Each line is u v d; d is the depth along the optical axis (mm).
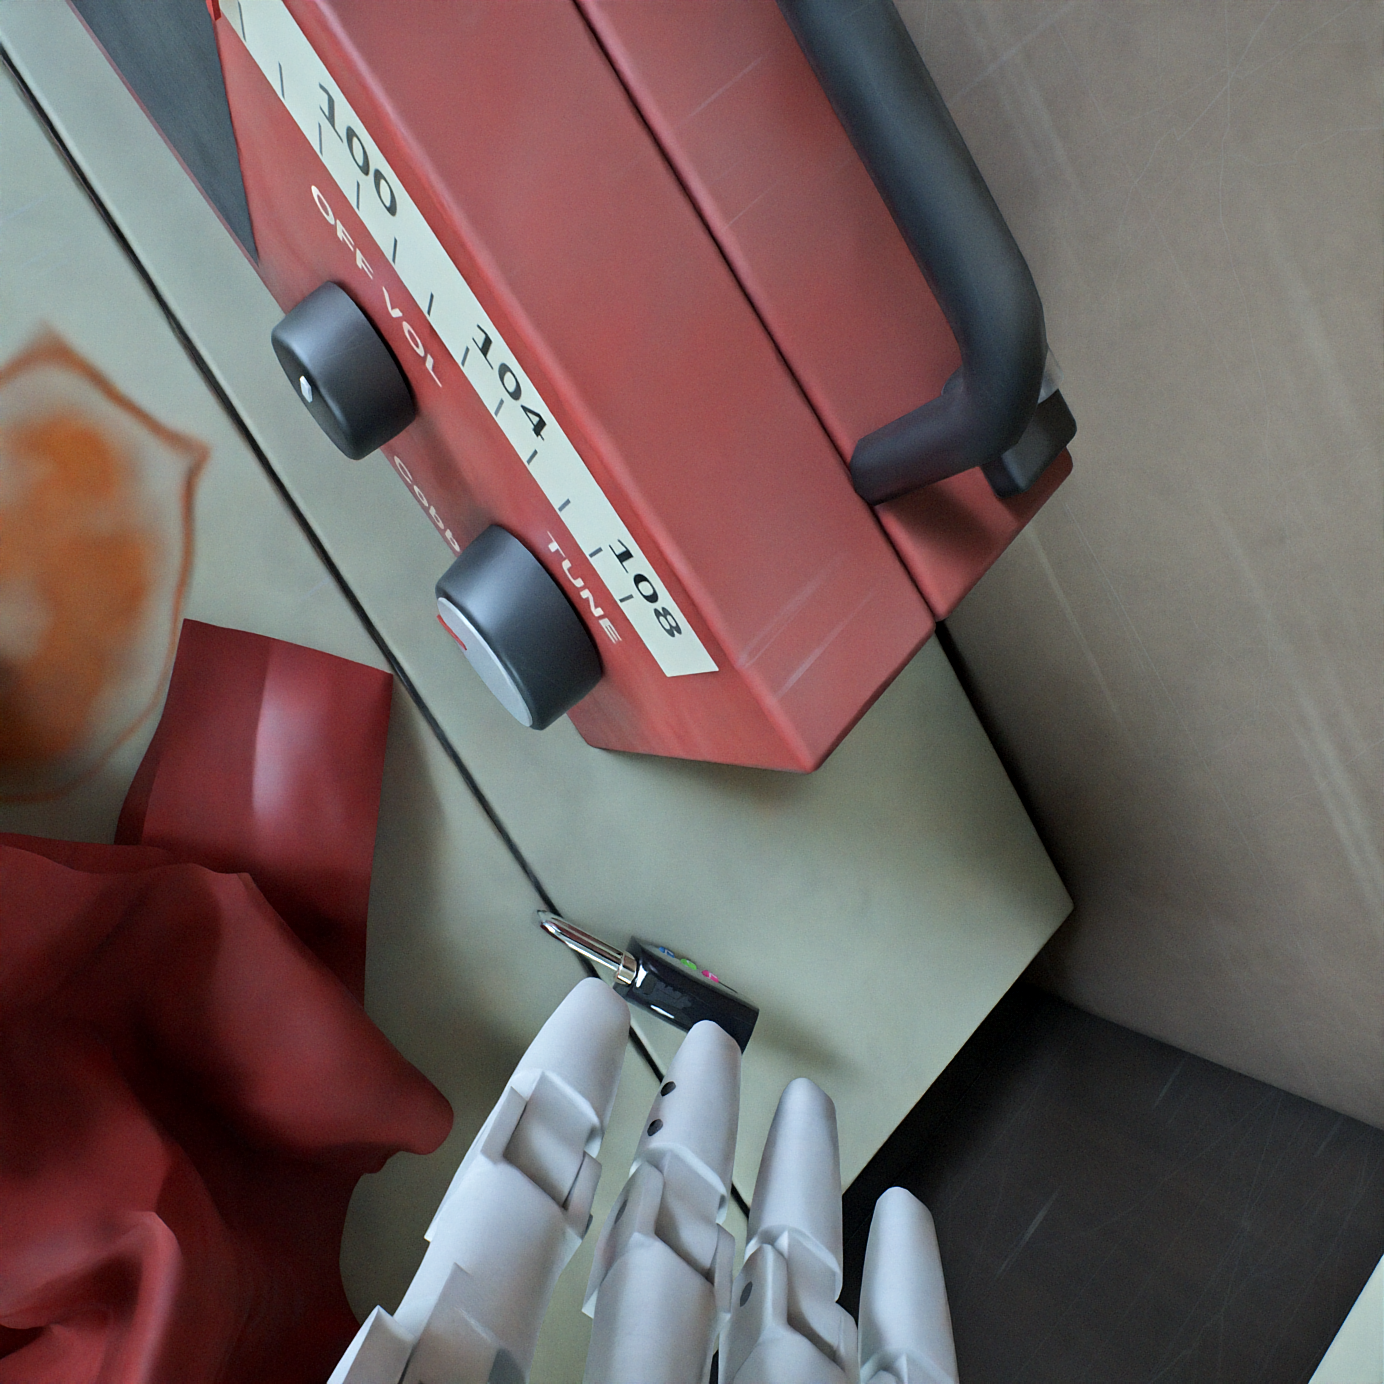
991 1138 356
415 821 245
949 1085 392
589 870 263
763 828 284
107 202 221
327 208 155
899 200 101
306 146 145
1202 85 163
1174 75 166
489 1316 80
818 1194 132
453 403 166
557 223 124
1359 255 158
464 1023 249
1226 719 237
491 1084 252
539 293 123
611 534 141
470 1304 80
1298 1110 289
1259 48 153
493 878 253
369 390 175
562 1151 106
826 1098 153
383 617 243
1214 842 265
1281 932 262
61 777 216
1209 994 306
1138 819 287
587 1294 107
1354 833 223
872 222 143
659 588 138
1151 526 223
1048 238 204
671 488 130
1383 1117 269
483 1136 103
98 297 220
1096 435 222
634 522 132
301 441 236
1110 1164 315
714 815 278
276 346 176
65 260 217
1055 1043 373
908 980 303
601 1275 106
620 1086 265
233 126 170
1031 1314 292
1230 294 179
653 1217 108
